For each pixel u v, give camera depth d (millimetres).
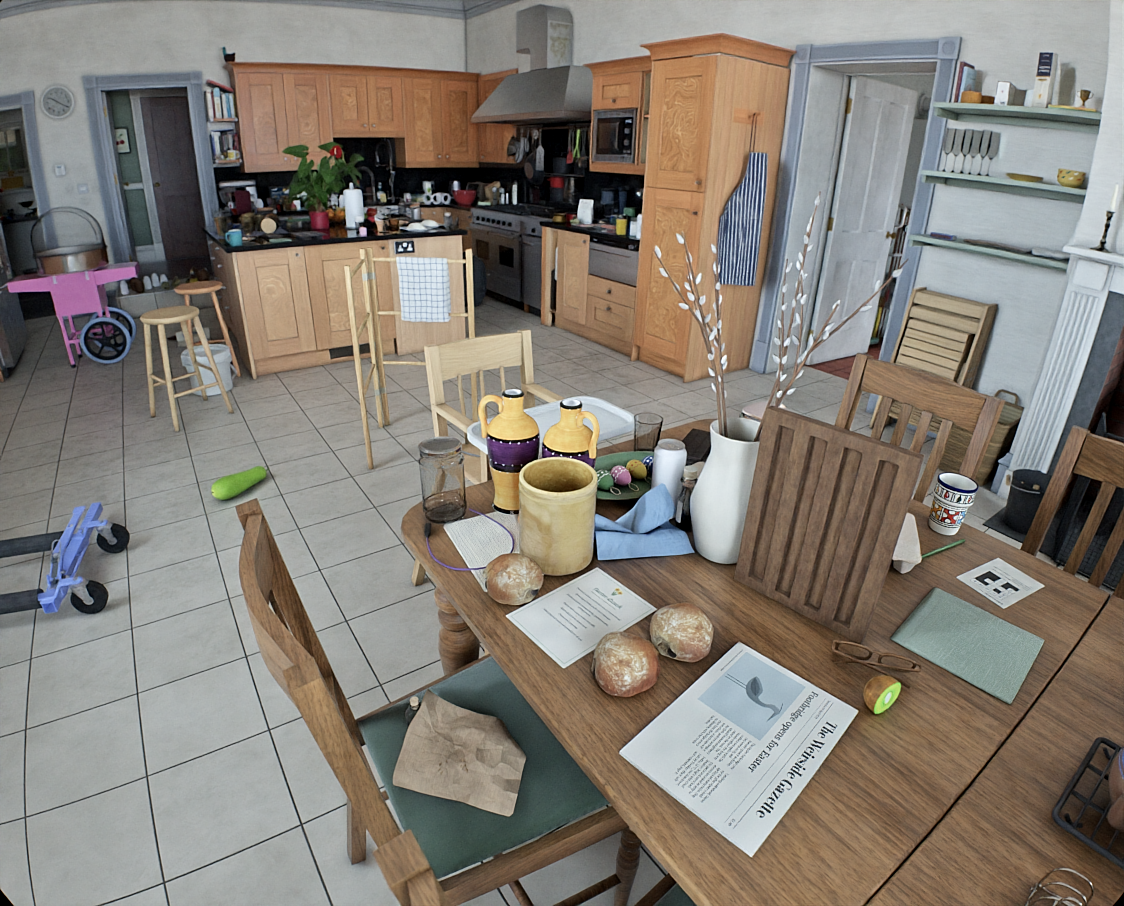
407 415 3669
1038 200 2831
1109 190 2274
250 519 880
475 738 1066
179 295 5857
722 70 3477
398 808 999
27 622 1934
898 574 1134
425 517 1274
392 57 6562
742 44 3456
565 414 1179
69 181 5291
